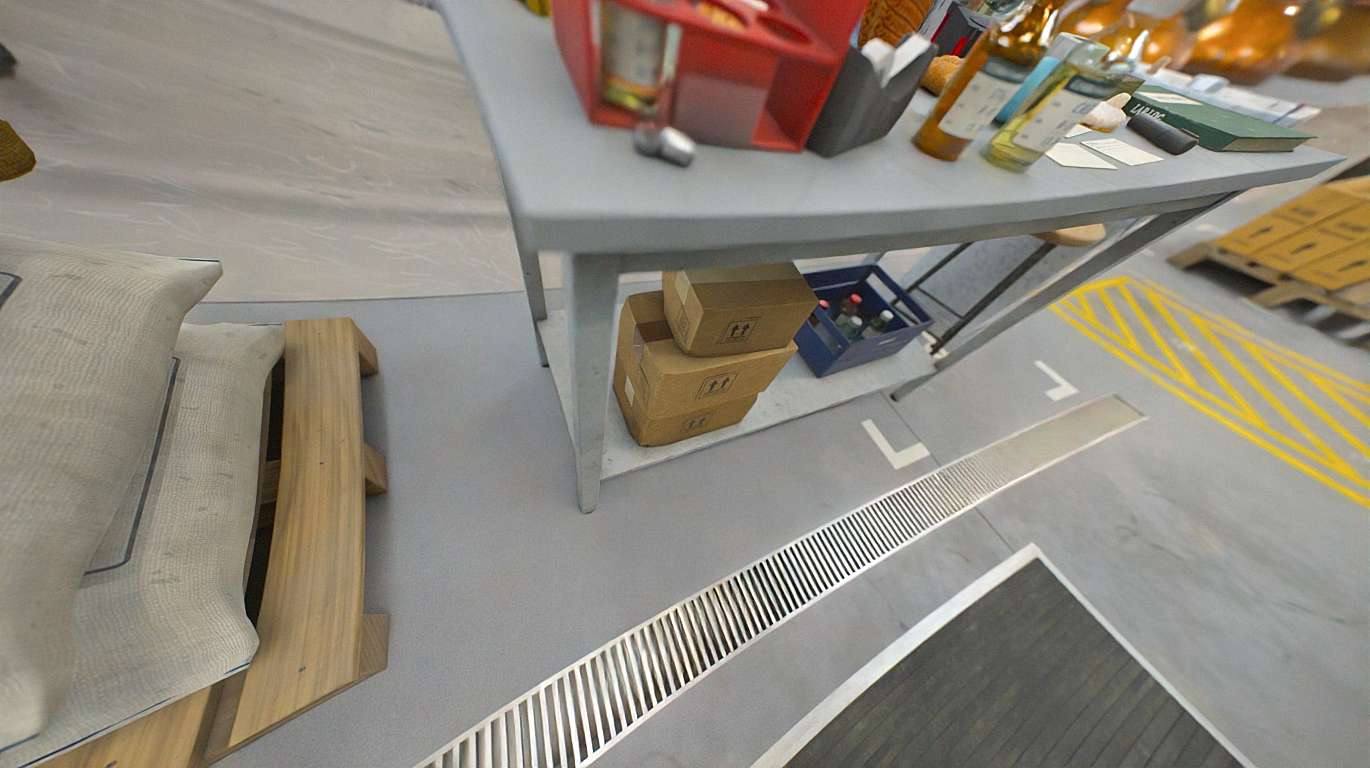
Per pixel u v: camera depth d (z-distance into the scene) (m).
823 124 0.332
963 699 0.931
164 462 0.585
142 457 0.580
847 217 0.308
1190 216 0.846
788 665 0.862
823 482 1.162
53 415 0.479
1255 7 8.617
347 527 0.699
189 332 0.710
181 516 0.568
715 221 0.251
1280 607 1.361
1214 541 1.460
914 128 0.473
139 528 0.546
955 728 0.893
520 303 1.237
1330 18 8.536
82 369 0.511
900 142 0.432
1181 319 2.493
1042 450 1.523
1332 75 10.500
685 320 0.549
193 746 0.563
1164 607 1.246
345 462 0.753
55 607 0.454
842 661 0.898
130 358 0.548
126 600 0.522
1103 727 0.995
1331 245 2.670
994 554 1.186
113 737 0.559
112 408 0.514
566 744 0.783
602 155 0.247
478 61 0.263
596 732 0.802
